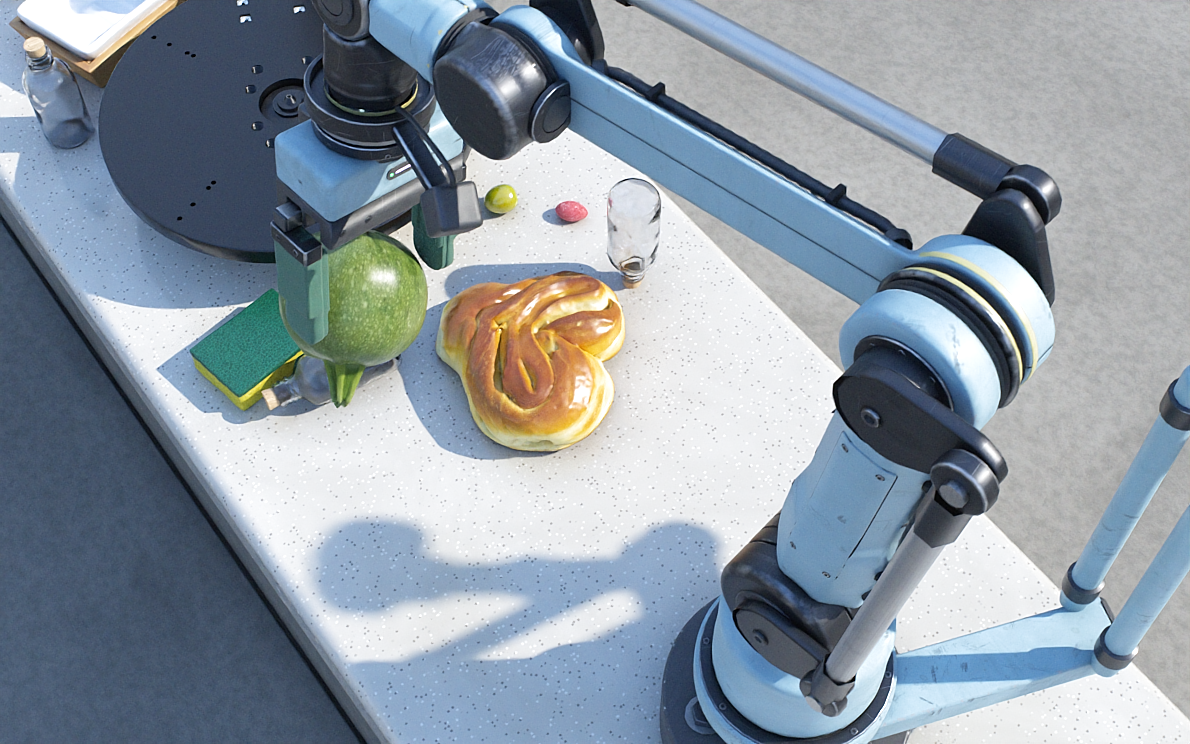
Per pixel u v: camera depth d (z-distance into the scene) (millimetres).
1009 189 603
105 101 1219
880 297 607
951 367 583
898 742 961
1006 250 618
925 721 940
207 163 1185
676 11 690
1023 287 602
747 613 814
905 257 624
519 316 1138
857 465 677
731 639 867
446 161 780
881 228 652
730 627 871
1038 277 614
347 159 823
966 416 595
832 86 650
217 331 1152
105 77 1307
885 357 597
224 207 1161
